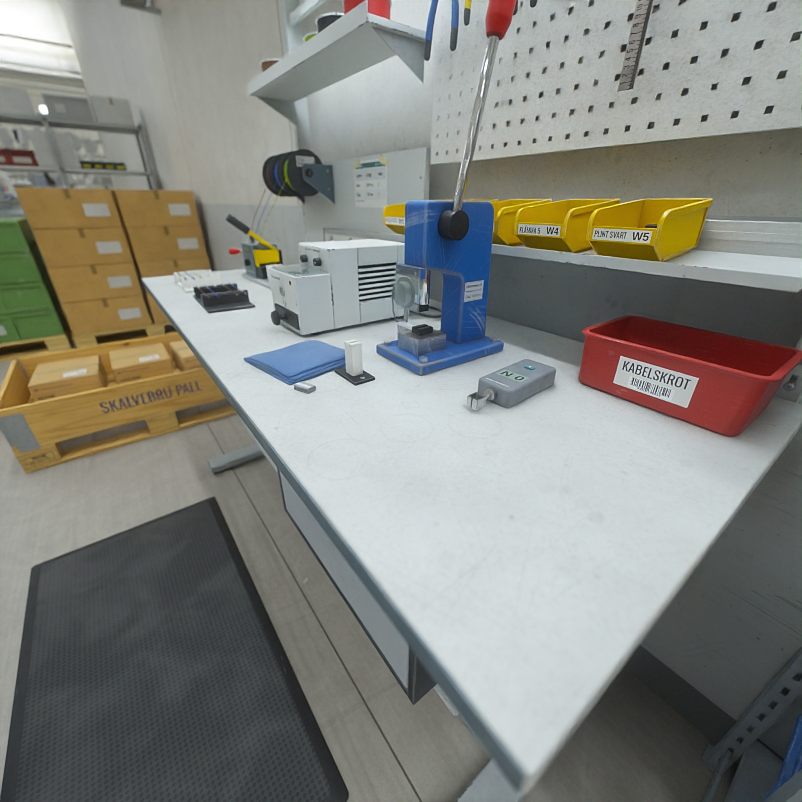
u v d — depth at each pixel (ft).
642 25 1.881
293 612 3.964
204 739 2.999
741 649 2.663
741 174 2.017
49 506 5.316
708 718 2.998
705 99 1.862
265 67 4.359
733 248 1.924
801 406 1.848
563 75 2.335
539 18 2.355
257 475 5.945
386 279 2.951
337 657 3.575
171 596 4.083
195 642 3.659
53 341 10.526
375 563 1.030
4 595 4.116
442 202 1.944
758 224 1.829
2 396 5.887
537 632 0.867
